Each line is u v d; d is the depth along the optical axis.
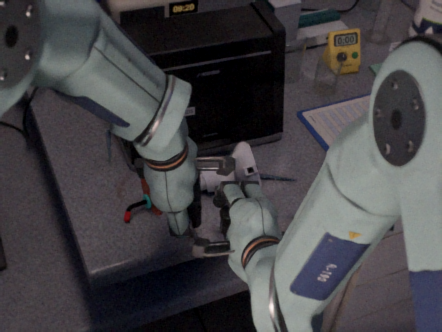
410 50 0.361
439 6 1.353
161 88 0.604
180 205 0.792
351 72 1.334
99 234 0.978
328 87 1.296
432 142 0.341
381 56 1.393
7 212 1.189
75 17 0.412
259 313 0.651
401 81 0.363
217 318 1.922
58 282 1.085
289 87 1.287
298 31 1.376
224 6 1.451
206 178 1.031
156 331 1.875
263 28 1.060
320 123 1.205
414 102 0.349
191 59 1.012
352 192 0.457
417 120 0.349
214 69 1.037
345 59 1.311
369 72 1.346
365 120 0.435
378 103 0.389
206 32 1.038
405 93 0.359
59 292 1.071
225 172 0.801
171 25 1.046
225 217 0.944
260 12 1.085
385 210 0.450
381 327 1.636
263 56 1.061
